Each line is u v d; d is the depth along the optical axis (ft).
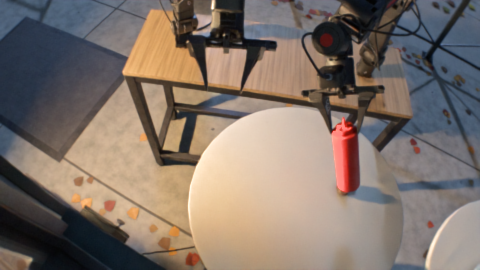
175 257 4.564
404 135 6.000
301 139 2.979
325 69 1.820
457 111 6.471
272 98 3.289
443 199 5.348
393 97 3.304
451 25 6.207
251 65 1.663
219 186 2.685
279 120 3.066
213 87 3.255
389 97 3.298
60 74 6.063
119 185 5.051
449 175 5.617
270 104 6.099
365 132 5.955
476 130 6.252
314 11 7.657
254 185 2.714
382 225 2.605
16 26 6.762
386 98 3.286
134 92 3.492
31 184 2.971
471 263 2.448
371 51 2.992
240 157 2.837
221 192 2.660
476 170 5.722
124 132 5.551
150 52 3.345
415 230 5.020
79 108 5.686
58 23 6.886
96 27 6.860
